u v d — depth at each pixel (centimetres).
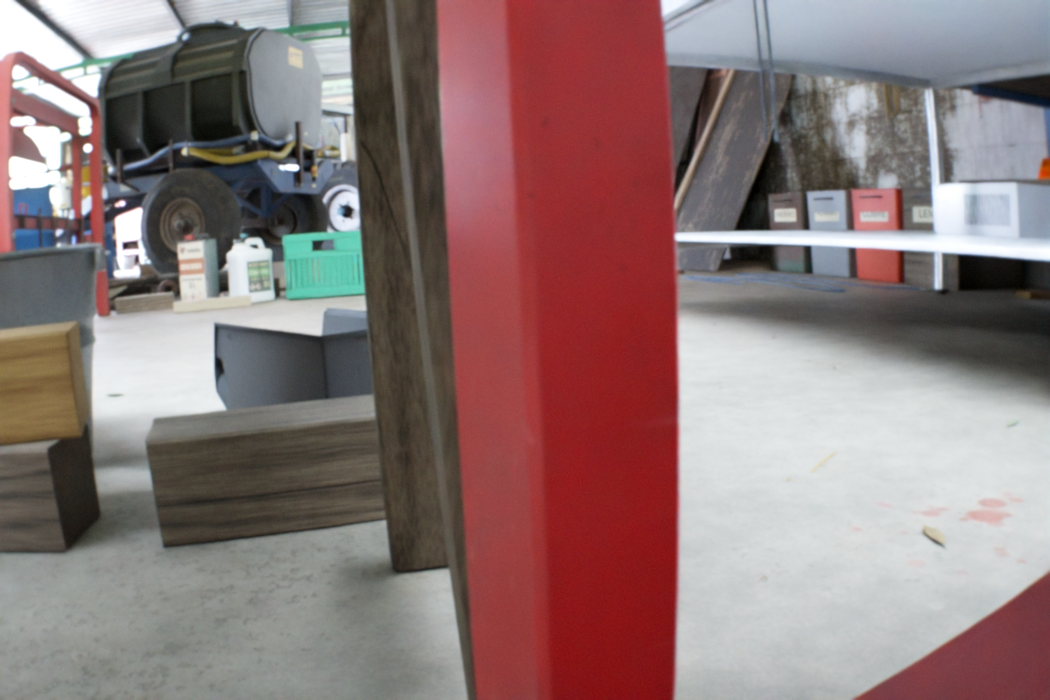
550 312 11.3
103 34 945.9
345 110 1288.7
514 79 10.7
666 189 11.9
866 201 334.7
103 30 927.3
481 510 13.2
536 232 11.0
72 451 71.8
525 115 10.8
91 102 317.4
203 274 353.2
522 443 11.6
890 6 167.6
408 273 55.4
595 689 12.4
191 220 621.7
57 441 68.5
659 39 11.6
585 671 12.3
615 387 11.9
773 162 492.7
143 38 1015.2
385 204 53.3
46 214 307.6
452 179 12.7
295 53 686.7
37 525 66.6
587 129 11.2
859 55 227.8
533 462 11.5
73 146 327.4
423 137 25.2
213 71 612.3
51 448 67.0
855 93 399.9
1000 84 247.6
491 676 13.6
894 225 318.1
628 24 11.3
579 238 11.3
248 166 640.8
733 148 455.3
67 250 90.2
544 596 11.8
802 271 392.0
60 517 67.1
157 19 943.0
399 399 58.5
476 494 13.3
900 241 122.0
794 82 456.2
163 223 624.1
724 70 492.0
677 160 495.8
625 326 11.8
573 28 10.9
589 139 11.2
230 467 70.7
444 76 12.6
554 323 11.3
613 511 12.1
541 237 11.1
